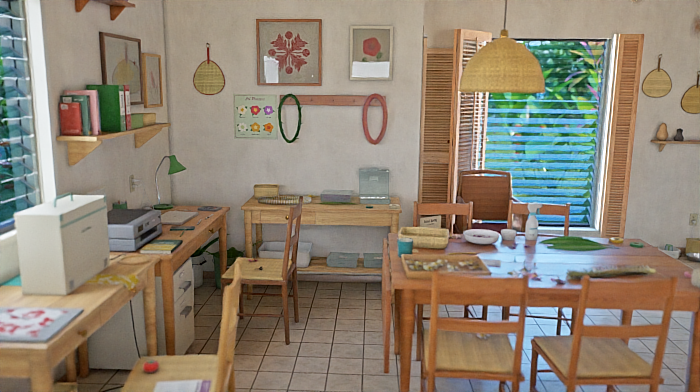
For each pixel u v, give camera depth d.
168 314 3.234
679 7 5.546
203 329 4.005
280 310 4.355
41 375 2.061
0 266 2.674
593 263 3.043
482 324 2.442
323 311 4.343
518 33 5.660
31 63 2.888
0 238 2.640
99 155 3.622
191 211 4.224
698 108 5.695
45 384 2.069
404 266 2.872
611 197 5.791
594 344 2.780
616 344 2.782
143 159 4.319
